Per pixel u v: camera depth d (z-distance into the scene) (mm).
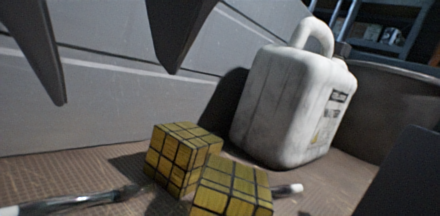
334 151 591
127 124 289
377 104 551
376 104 552
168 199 218
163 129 231
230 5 349
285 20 493
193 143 220
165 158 228
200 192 159
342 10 2265
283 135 338
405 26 1988
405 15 1923
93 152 255
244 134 381
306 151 384
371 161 578
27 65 193
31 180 189
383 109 545
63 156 232
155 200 211
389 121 544
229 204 158
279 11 461
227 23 359
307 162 409
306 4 2429
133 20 246
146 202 205
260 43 452
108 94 255
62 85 60
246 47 421
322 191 340
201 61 347
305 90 321
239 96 467
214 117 428
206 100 391
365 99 568
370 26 1854
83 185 202
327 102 364
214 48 358
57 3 192
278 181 327
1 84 185
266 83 358
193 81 350
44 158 220
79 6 205
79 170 219
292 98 329
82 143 254
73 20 205
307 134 353
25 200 169
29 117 207
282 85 339
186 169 213
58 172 208
